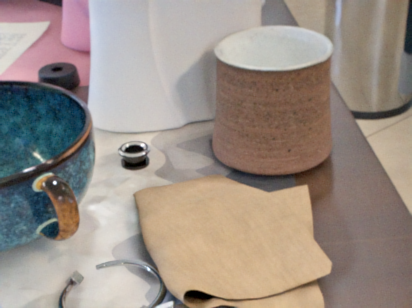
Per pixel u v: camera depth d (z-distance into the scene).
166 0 0.591
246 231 0.489
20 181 0.466
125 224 0.544
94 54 0.629
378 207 0.540
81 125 0.534
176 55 0.616
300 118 0.552
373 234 0.516
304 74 0.535
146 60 0.611
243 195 0.518
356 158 0.594
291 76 0.533
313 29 2.831
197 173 0.590
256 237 0.487
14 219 0.478
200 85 0.633
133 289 0.487
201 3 0.596
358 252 0.502
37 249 0.528
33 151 0.586
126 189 0.579
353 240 0.513
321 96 0.554
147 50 0.607
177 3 0.593
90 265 0.510
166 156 0.613
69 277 0.487
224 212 0.503
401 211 0.535
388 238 0.512
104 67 0.625
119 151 0.597
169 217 0.506
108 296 0.484
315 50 0.576
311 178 0.576
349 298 0.468
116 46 0.610
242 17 0.617
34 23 0.859
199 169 0.595
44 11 0.895
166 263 0.468
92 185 0.587
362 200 0.549
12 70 0.767
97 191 0.580
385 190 0.557
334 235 0.518
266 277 0.471
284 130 0.554
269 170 0.570
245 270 0.476
